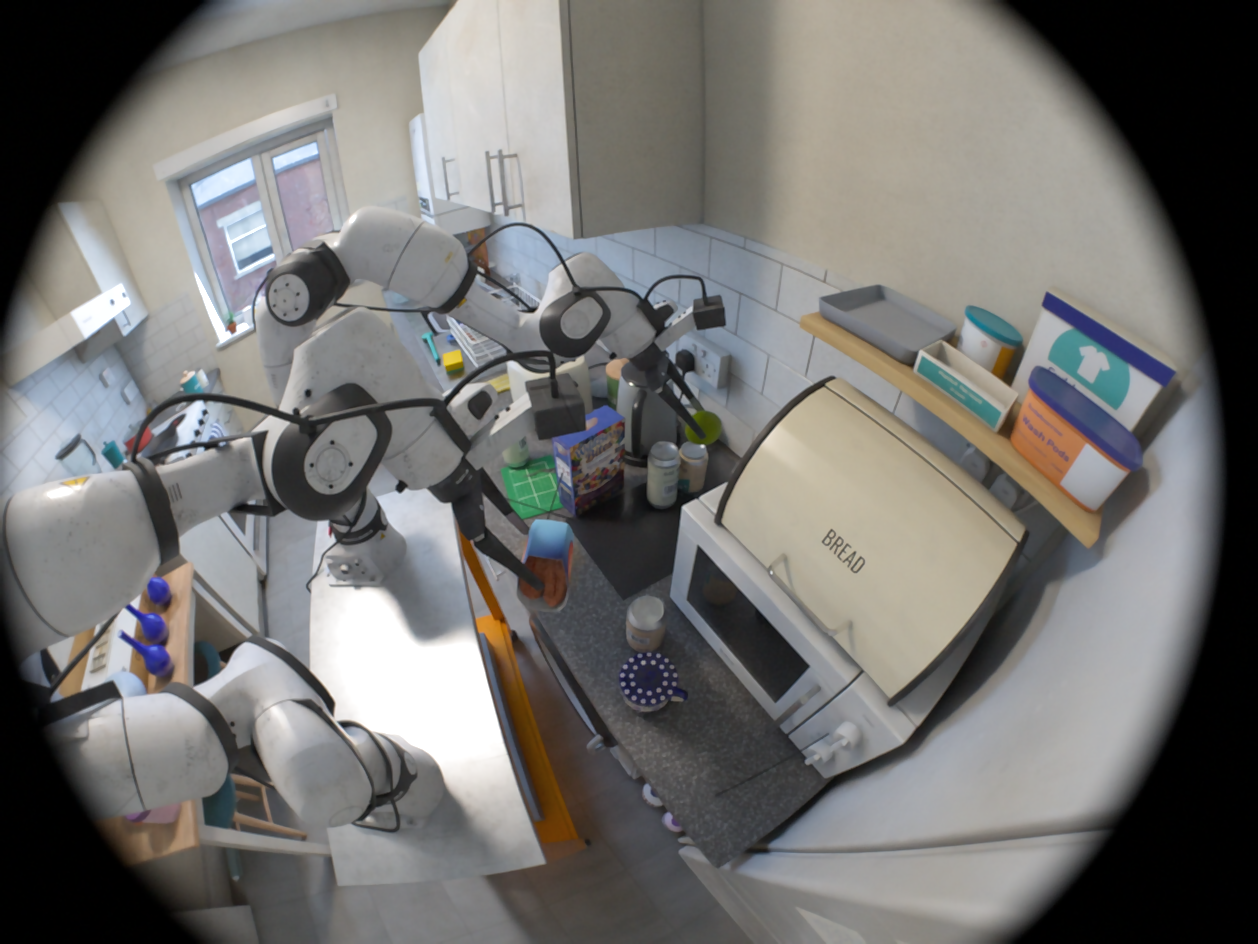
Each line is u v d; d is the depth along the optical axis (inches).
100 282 37.48
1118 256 8.71
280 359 21.33
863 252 22.81
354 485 12.15
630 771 47.72
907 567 15.60
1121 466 8.01
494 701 29.02
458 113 38.41
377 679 28.50
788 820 22.14
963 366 15.70
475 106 33.75
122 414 53.18
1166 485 6.54
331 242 18.72
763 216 28.49
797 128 21.42
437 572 35.79
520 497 41.02
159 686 28.67
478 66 29.10
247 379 80.84
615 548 36.67
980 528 14.50
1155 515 6.54
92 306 31.99
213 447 12.54
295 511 11.29
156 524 8.36
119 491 6.86
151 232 46.40
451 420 15.14
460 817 21.46
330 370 11.73
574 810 48.29
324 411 11.31
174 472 10.03
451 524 39.56
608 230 30.62
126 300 41.30
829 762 20.36
